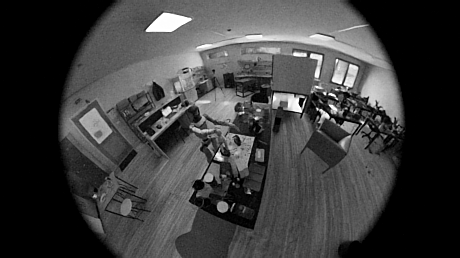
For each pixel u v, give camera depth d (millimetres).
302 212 924
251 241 774
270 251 615
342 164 1249
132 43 829
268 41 3412
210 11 820
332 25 636
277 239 728
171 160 1995
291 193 1204
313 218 793
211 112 3504
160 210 1109
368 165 909
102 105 1298
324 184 1125
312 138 1365
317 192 1072
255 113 1765
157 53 2166
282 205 1097
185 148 2261
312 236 596
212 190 822
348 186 887
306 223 777
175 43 1927
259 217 1030
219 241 580
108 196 581
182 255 298
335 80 3082
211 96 4877
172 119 2025
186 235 548
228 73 4995
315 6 405
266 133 1346
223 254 408
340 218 589
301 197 1106
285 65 1881
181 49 2891
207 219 776
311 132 2137
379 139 1145
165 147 2348
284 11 760
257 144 1215
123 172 1661
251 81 4069
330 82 3313
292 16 855
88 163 762
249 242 766
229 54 4553
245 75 4556
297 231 734
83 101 739
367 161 983
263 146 1176
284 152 1846
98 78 993
